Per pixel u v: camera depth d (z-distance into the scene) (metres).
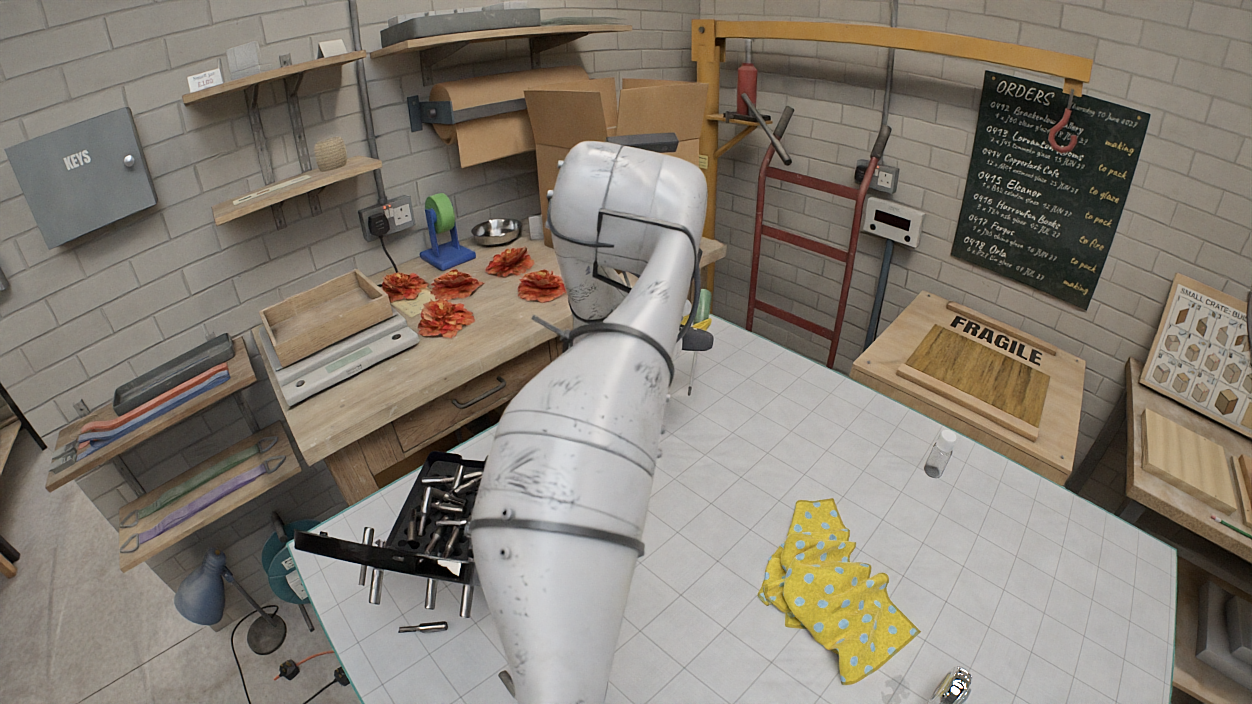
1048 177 1.154
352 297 1.085
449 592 0.643
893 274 1.714
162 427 0.813
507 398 1.115
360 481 0.906
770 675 0.542
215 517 0.966
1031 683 0.472
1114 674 0.448
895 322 1.431
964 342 1.335
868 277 1.796
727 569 0.675
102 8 0.565
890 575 0.642
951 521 0.707
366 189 1.213
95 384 0.831
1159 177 0.914
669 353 0.305
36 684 0.945
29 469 1.780
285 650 1.269
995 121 1.200
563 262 0.392
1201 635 0.865
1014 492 0.739
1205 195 0.833
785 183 1.874
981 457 0.814
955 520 0.708
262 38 0.839
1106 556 0.601
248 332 1.115
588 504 0.239
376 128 1.156
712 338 0.821
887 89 1.394
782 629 0.593
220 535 1.214
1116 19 0.818
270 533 1.349
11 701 0.873
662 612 0.624
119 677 1.054
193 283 0.958
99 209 0.684
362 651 0.556
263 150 0.956
